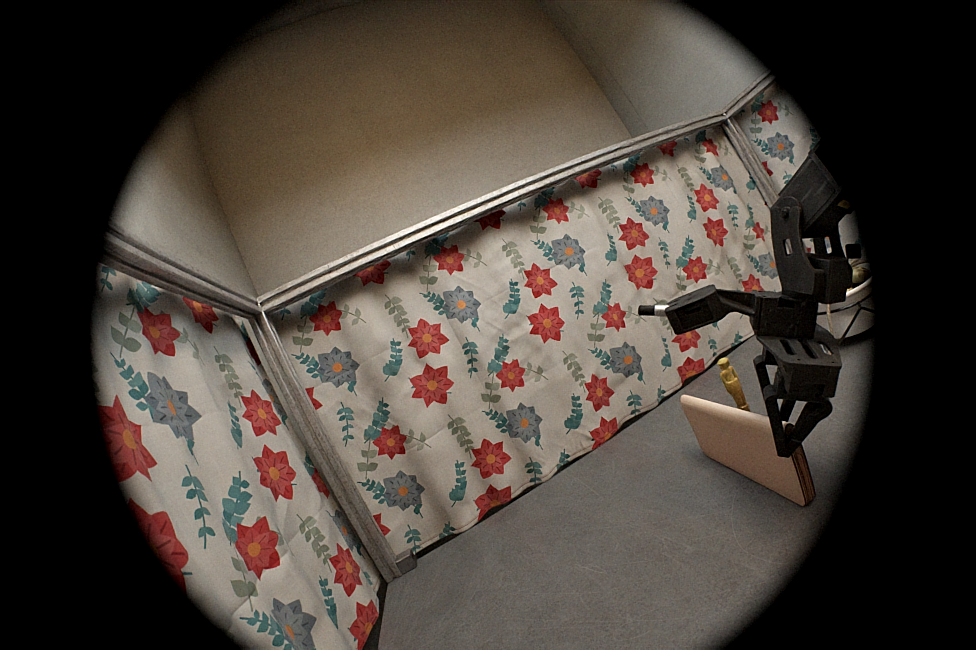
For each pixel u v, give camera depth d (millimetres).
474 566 495
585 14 1167
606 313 726
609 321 725
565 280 735
